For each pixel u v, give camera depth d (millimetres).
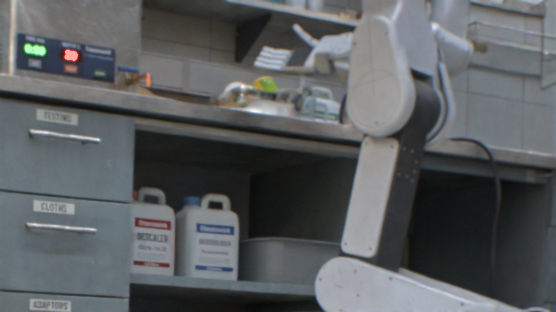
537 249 3588
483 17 4250
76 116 2850
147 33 3633
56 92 2805
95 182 2870
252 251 3245
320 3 3775
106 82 2943
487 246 3760
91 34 2928
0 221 2757
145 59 3589
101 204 2876
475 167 3444
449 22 2923
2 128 2764
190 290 3210
